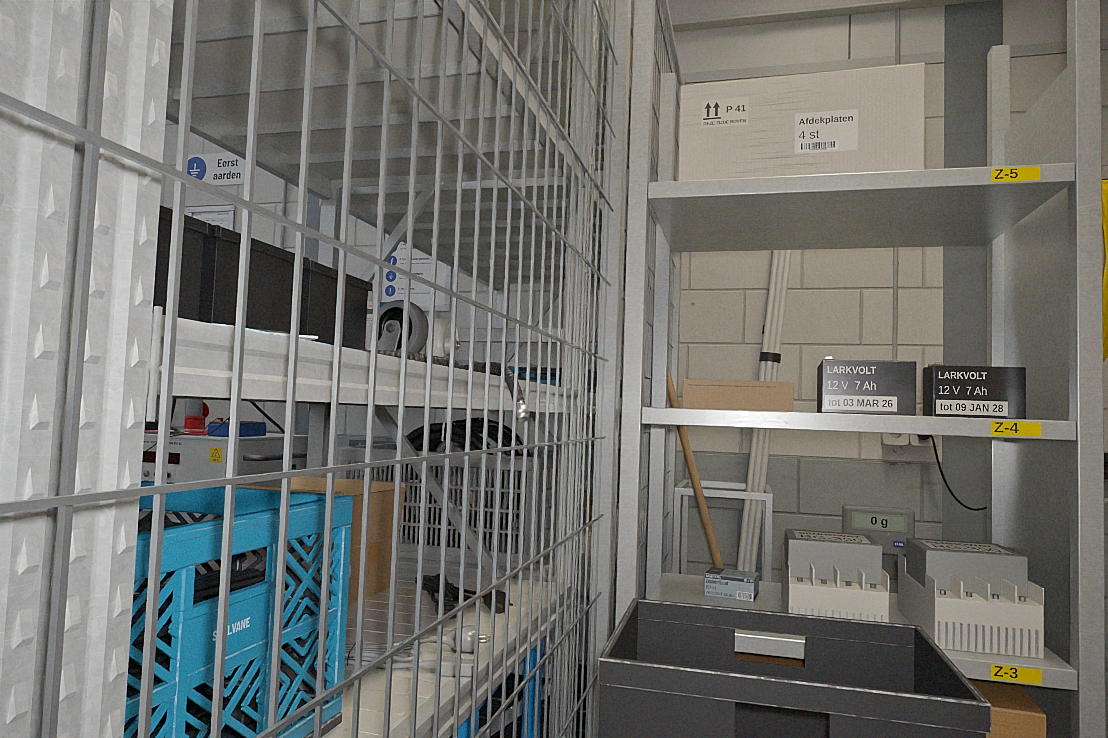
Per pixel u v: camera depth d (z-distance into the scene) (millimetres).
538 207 1707
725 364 2685
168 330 353
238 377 400
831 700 791
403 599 1260
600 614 1416
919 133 1259
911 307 2538
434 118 1217
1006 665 1142
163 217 754
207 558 556
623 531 1305
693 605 1115
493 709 2187
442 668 902
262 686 633
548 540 1629
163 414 351
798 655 1220
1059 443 1259
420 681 883
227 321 850
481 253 2252
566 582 1156
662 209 1404
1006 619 1185
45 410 342
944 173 1211
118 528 386
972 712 758
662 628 1123
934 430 1190
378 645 971
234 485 399
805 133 1313
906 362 1242
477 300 2950
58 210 346
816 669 1067
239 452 2544
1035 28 2495
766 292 2665
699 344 2714
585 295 1481
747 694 812
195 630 551
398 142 1370
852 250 2599
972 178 1200
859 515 2448
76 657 363
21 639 332
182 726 538
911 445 2509
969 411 1295
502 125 1271
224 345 464
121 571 388
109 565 382
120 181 390
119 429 386
